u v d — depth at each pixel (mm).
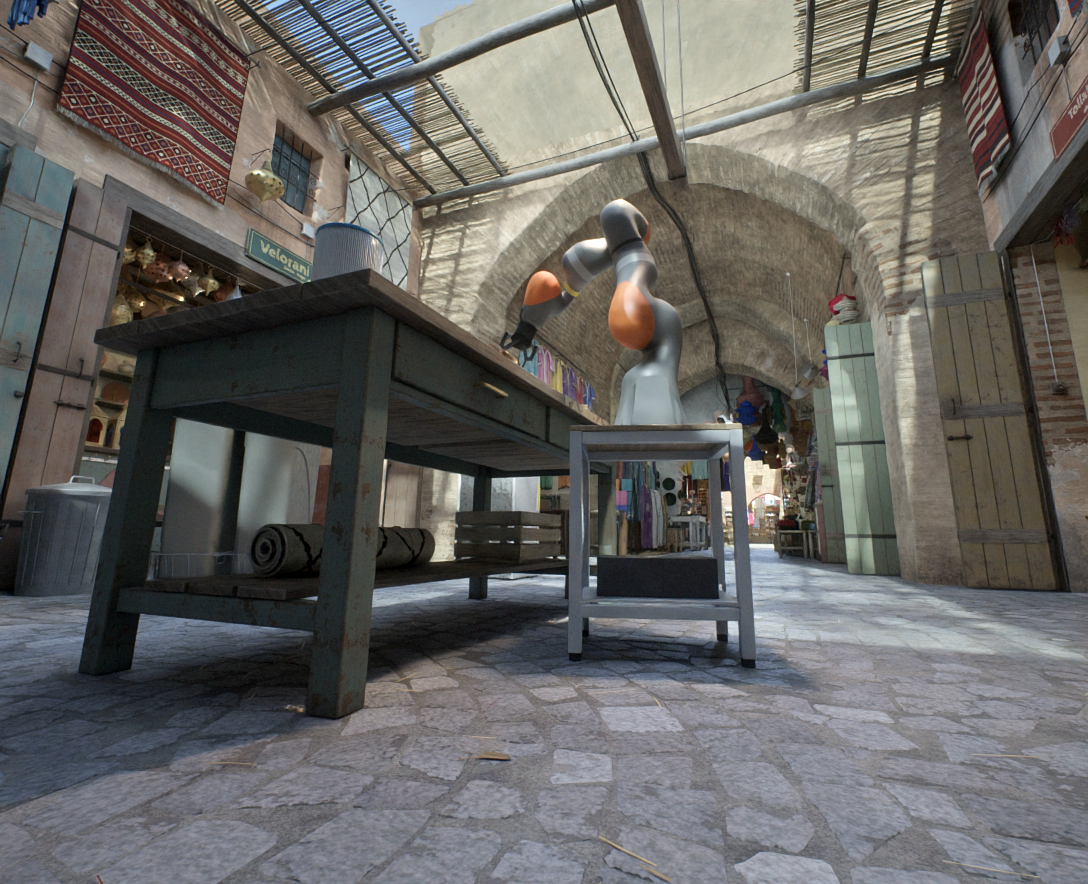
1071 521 3354
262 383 1130
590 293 8864
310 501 2639
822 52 4455
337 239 1178
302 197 4967
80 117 3226
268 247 4355
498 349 6388
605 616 1334
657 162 5692
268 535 1258
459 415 1316
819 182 4706
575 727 865
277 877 482
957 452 3639
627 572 1413
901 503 4215
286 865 497
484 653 1409
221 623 1822
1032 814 606
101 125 3247
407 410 1382
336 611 925
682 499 15067
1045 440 3487
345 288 980
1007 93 3602
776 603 2582
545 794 640
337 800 618
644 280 1662
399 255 5853
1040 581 3334
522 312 2003
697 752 774
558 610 2245
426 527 5544
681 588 1390
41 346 2898
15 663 1238
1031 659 1404
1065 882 484
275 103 4554
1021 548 3402
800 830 568
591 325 9443
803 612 2266
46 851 517
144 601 1144
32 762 713
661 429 1416
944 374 3759
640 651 1446
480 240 6029
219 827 558
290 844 533
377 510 1009
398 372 1091
